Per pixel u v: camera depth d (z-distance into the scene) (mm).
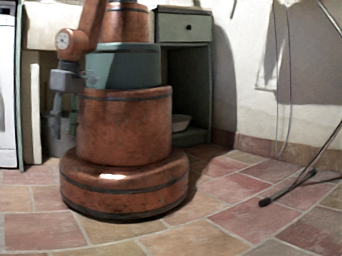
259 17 1431
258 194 833
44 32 1415
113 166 853
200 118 1756
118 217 744
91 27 852
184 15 1714
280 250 449
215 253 521
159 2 2308
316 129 974
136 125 882
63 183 887
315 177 821
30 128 1333
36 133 1338
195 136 1653
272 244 490
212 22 1827
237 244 541
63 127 1462
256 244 516
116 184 776
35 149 1316
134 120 885
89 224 741
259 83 1378
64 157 967
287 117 1155
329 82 960
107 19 1055
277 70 1168
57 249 578
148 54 997
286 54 1227
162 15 1659
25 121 1332
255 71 1419
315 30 1072
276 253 442
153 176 802
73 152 1005
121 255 561
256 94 1386
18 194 923
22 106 1345
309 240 441
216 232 632
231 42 1634
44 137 1496
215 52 1771
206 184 1023
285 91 1199
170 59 2200
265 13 1390
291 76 1178
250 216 684
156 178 800
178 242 610
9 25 1326
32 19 1404
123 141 868
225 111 1606
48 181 1098
